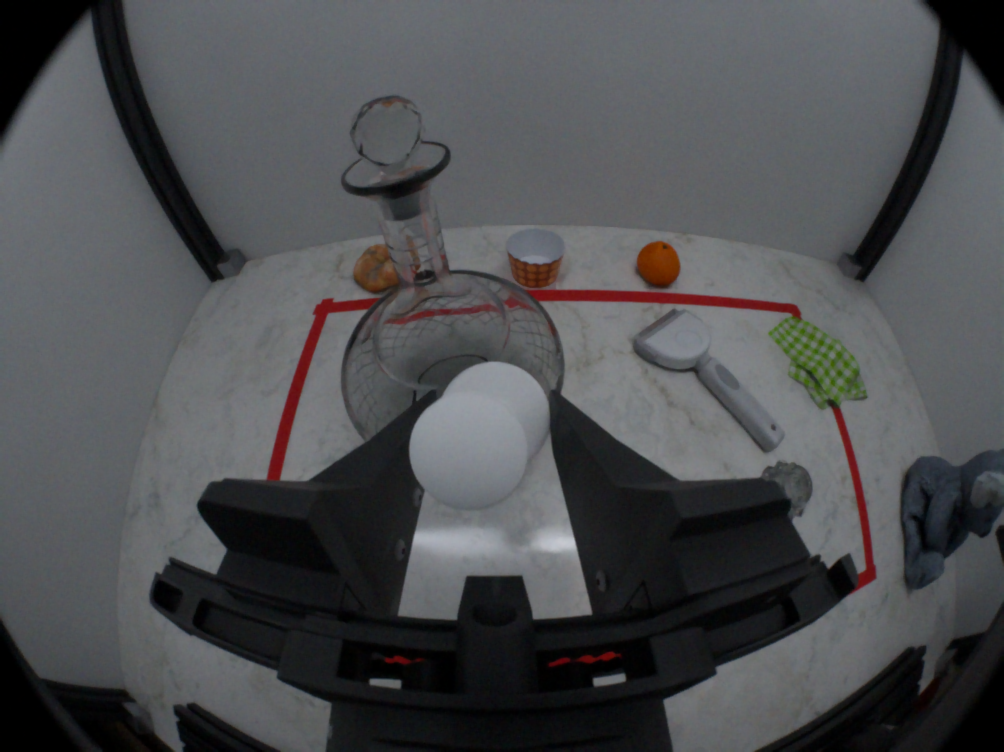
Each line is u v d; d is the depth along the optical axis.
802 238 0.450
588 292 0.419
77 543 0.159
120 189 0.221
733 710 0.177
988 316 0.138
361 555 0.065
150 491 0.290
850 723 0.099
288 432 0.335
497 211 0.474
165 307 0.380
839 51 0.145
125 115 0.158
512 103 0.331
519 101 0.329
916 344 0.328
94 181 0.163
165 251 0.358
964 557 0.141
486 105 0.333
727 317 0.398
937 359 0.275
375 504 0.073
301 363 0.381
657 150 0.372
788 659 0.192
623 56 0.265
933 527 0.171
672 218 0.467
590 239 0.474
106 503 0.236
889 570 0.206
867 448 0.292
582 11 0.220
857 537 0.240
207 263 0.458
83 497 0.193
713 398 0.341
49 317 0.142
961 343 0.212
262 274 0.481
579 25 0.237
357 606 0.059
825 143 0.285
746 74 0.244
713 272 0.441
